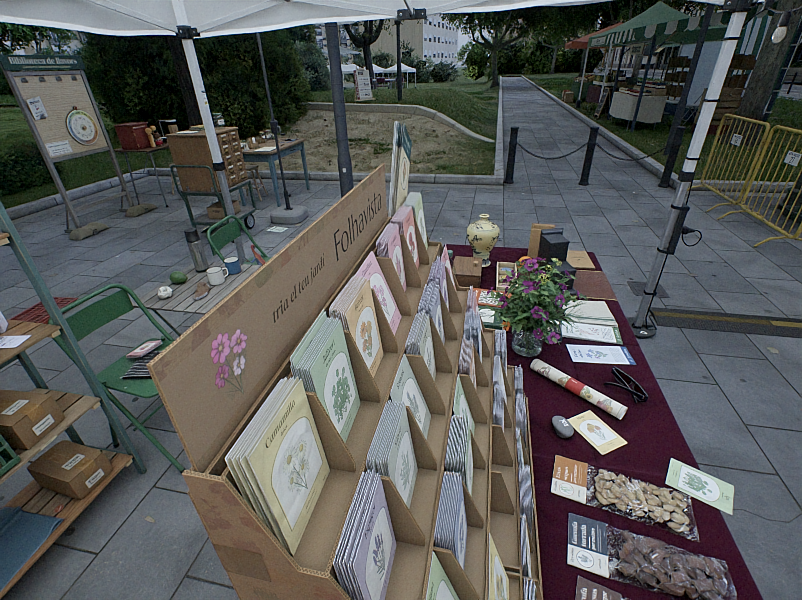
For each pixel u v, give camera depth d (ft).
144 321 10.070
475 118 37.205
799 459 6.151
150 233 15.576
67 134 14.949
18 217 17.664
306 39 57.483
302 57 47.150
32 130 13.818
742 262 12.029
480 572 1.875
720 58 6.485
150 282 11.936
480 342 3.002
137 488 6.026
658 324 9.323
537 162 24.602
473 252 6.742
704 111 6.852
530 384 4.274
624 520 2.990
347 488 1.395
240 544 1.129
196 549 5.234
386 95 39.198
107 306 6.234
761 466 6.064
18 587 4.902
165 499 5.857
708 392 7.424
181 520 5.577
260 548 1.116
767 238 12.723
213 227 8.422
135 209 17.427
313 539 1.247
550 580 2.658
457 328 2.909
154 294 7.184
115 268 12.860
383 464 1.466
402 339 2.143
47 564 5.124
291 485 1.189
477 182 20.399
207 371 1.020
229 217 8.985
